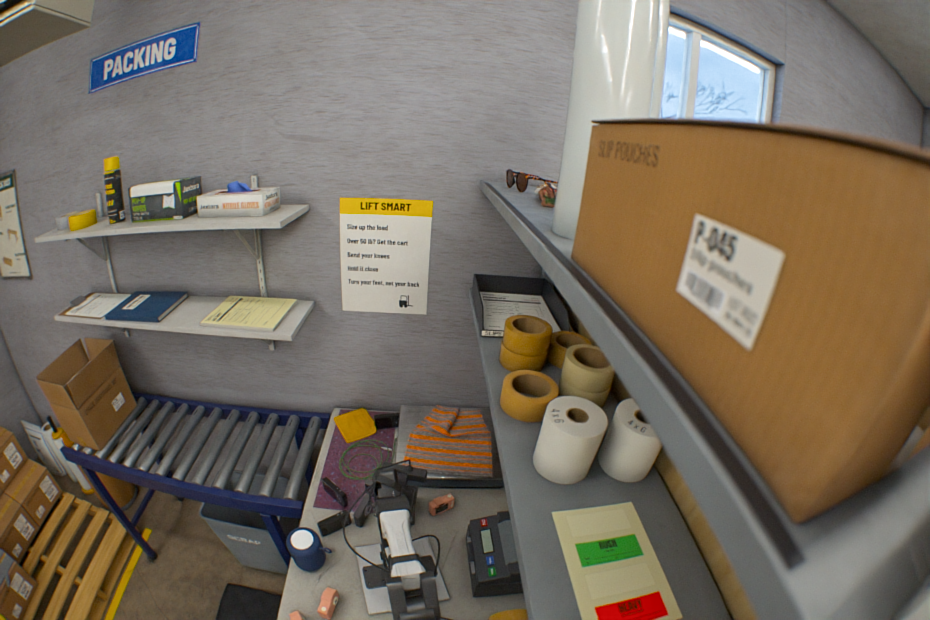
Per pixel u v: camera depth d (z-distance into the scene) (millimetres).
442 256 1256
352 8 864
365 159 1093
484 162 1124
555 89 1025
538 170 1144
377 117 1037
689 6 867
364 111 1024
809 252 117
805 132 110
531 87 1021
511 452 629
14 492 939
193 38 818
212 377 1415
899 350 71
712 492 144
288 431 1351
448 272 1283
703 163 190
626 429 544
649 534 473
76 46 683
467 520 1080
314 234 1188
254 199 934
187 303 1165
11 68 577
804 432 114
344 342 1377
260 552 1383
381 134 1062
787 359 130
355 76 971
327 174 1103
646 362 228
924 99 803
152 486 1017
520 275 1304
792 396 124
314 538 836
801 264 122
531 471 591
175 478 1038
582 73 422
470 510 1117
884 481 115
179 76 873
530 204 766
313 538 835
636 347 244
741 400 158
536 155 1122
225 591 1315
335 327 1347
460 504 1136
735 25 883
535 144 1105
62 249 1065
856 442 86
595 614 362
